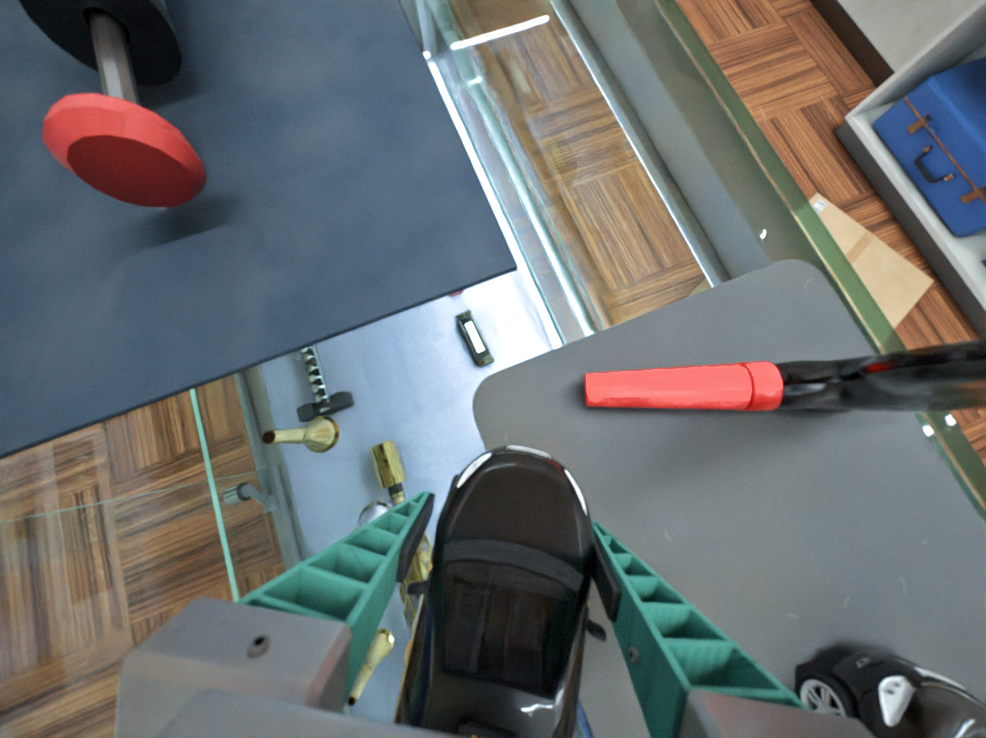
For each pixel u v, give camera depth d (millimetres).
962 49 1051
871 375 75
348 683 56
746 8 1414
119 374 124
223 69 153
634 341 127
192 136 145
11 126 146
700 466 117
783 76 1341
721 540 113
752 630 107
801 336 127
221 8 160
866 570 111
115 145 99
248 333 127
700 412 121
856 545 112
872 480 117
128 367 124
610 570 84
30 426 120
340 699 50
